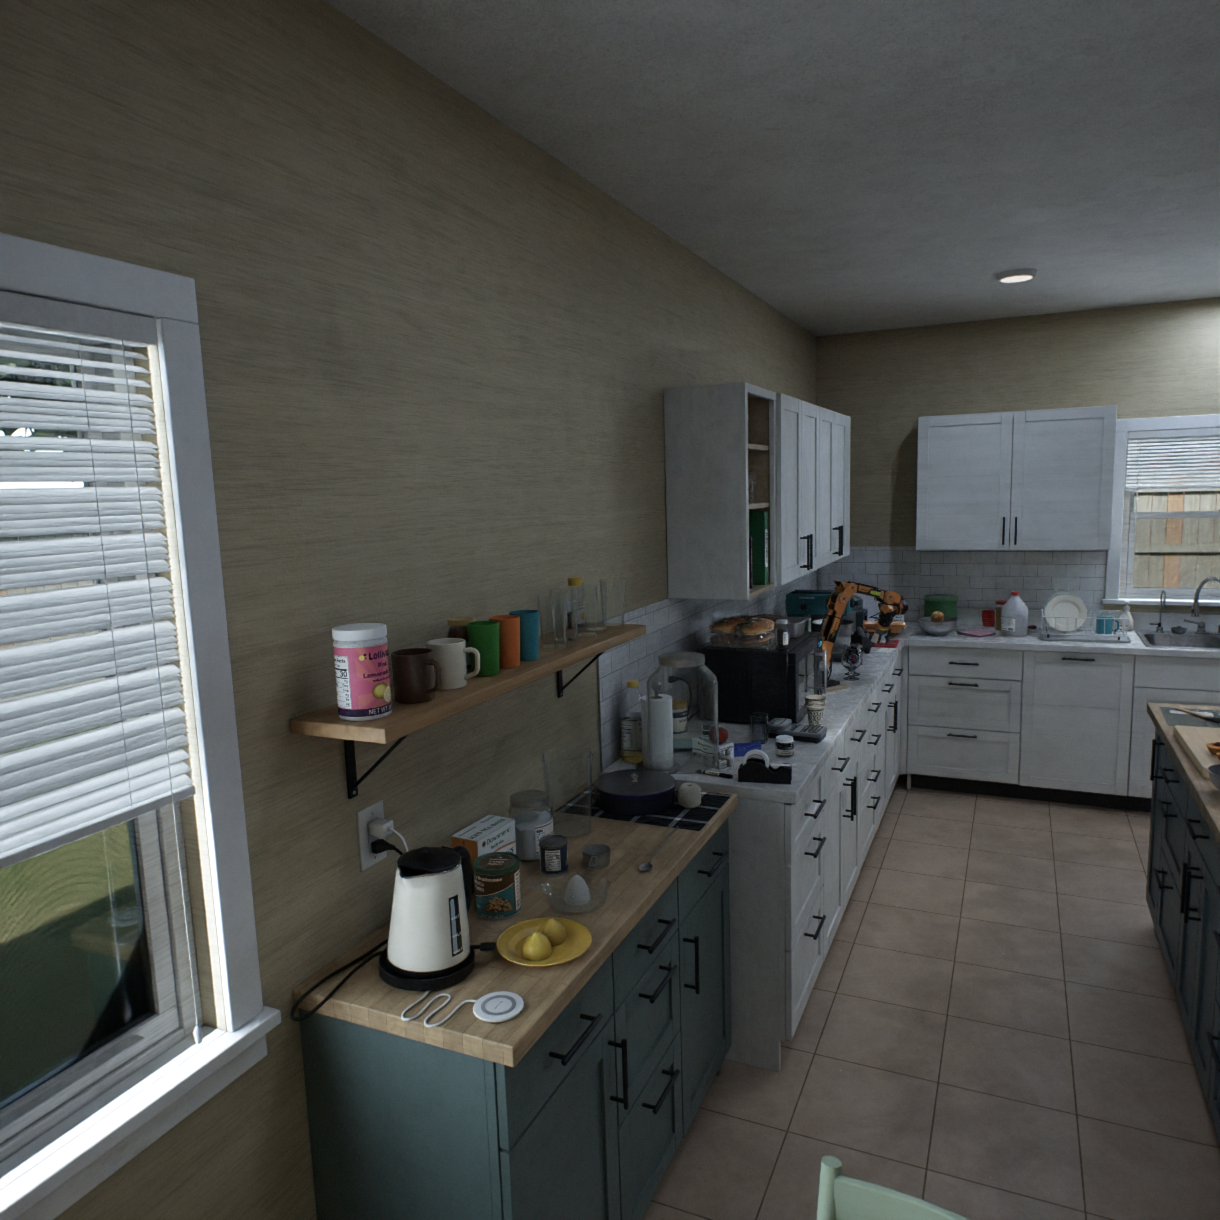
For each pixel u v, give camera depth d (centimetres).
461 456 211.2
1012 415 497.5
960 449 511.8
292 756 164.5
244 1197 157.2
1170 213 320.5
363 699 159.4
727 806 253.7
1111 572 516.4
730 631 340.5
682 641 353.7
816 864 305.8
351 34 172.8
